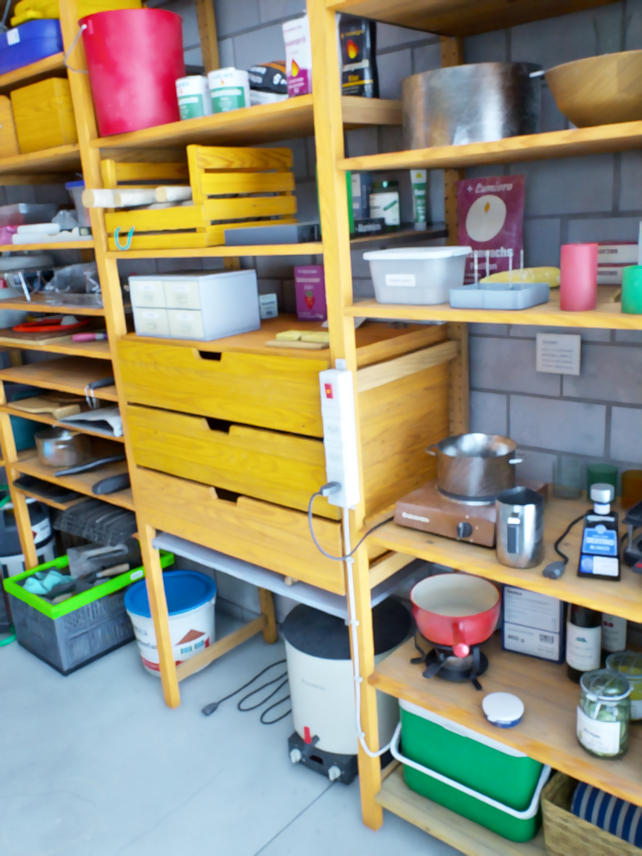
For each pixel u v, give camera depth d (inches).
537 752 60.35
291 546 73.20
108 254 81.34
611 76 46.28
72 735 94.91
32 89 83.67
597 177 65.31
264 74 69.47
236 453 75.07
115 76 71.26
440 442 69.26
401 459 74.12
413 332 72.66
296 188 88.08
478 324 76.83
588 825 62.52
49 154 83.80
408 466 75.23
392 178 79.06
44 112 83.25
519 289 56.79
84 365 108.14
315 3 55.60
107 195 75.95
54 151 83.00
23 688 105.43
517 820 67.60
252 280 79.91
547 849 67.08
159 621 94.82
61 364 110.29
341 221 59.90
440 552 62.22
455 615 72.50
